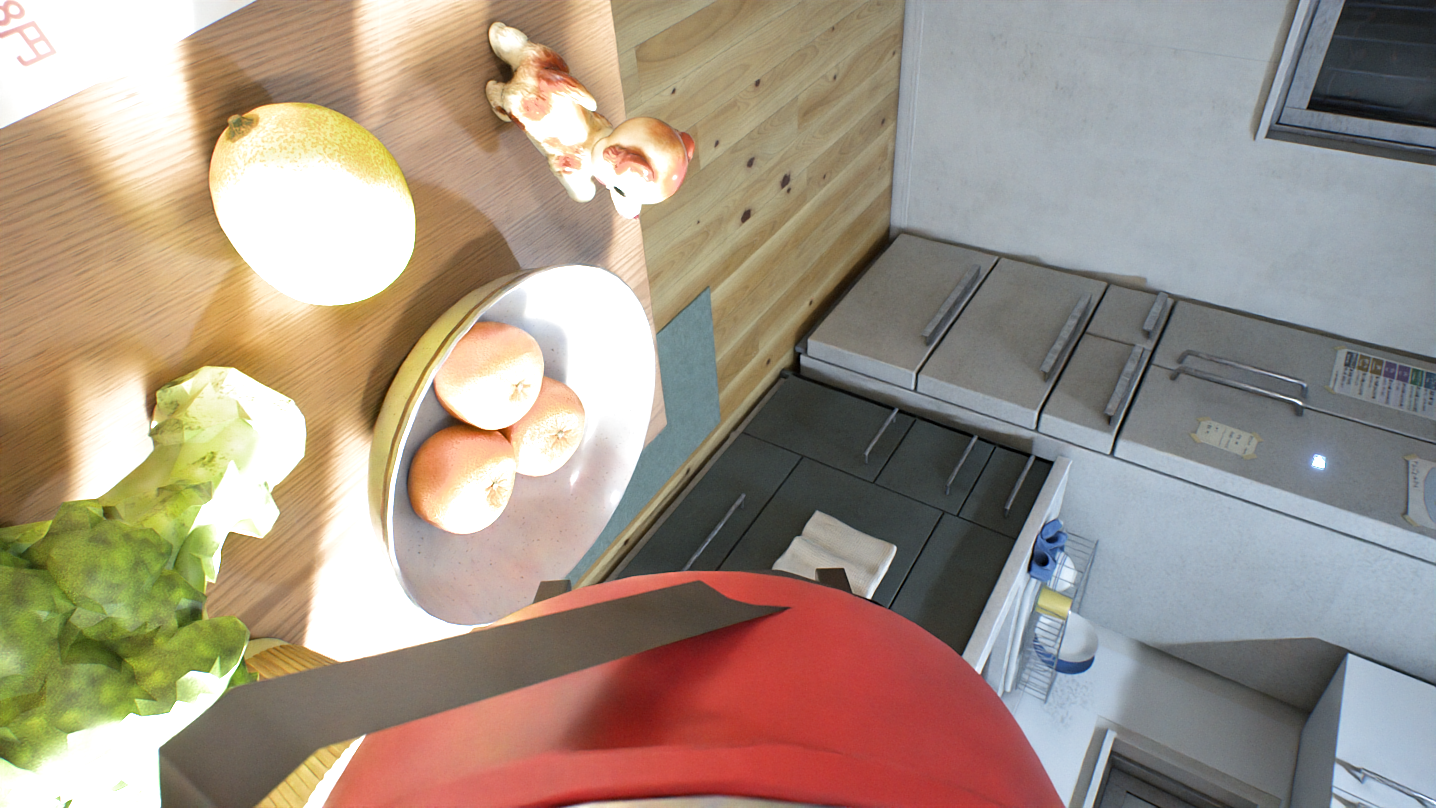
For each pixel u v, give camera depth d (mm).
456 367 511
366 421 515
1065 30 2563
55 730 281
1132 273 2850
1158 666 2650
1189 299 2801
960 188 2996
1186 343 2619
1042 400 2463
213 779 54
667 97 1861
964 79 2790
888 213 3162
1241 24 2336
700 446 2449
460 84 502
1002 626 2317
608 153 491
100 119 358
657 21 1764
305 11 416
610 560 2214
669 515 2362
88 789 296
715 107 2025
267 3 400
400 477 529
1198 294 2778
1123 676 2626
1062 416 2410
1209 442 2312
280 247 378
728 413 2538
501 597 571
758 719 74
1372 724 2125
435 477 517
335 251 385
